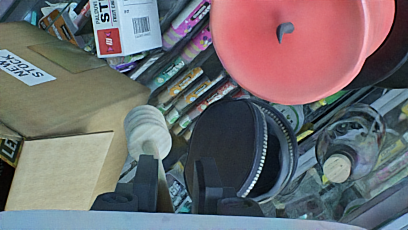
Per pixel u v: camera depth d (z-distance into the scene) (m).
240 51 0.112
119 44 0.404
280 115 0.424
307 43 0.107
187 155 0.439
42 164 0.344
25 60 0.424
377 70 0.163
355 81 0.166
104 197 0.165
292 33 0.107
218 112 0.423
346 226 0.133
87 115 0.384
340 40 0.105
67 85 0.413
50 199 0.366
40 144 0.334
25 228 0.115
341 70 0.107
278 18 0.107
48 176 0.353
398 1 0.156
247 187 0.386
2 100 0.355
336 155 0.327
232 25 0.110
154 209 0.172
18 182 0.337
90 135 0.362
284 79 0.111
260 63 0.112
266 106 0.424
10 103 0.355
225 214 0.155
